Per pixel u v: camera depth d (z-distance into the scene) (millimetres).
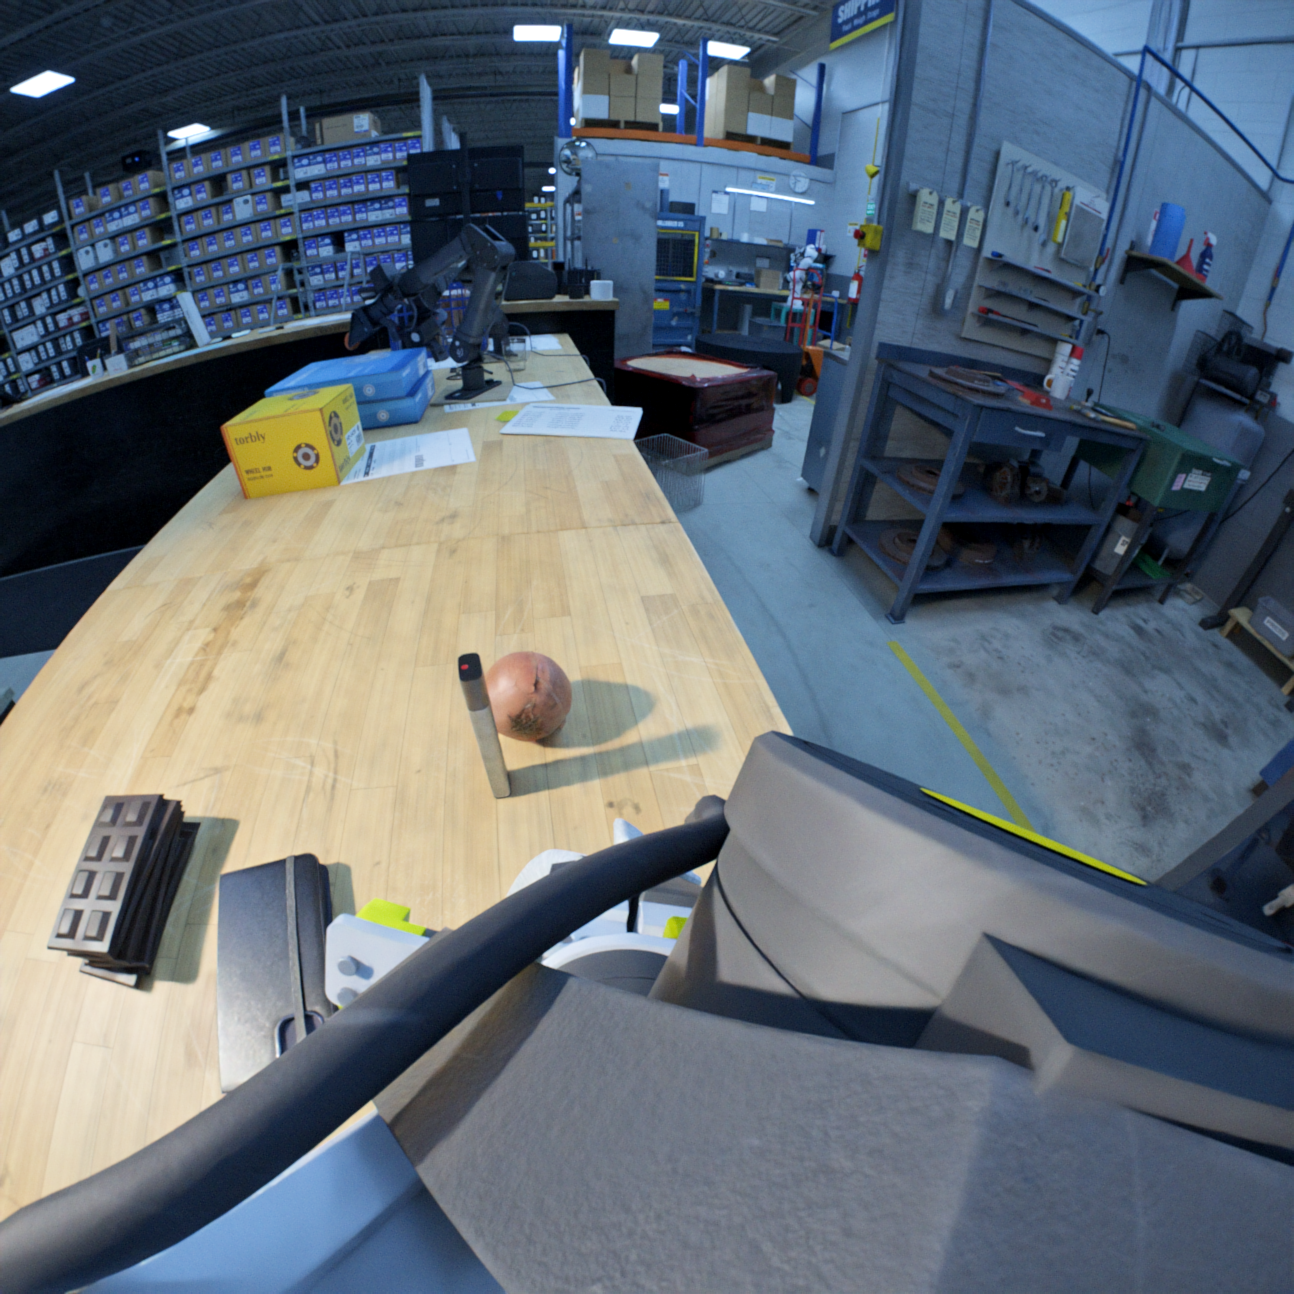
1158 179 1232
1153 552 2642
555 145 4485
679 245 4982
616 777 406
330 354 1981
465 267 1318
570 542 680
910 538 1997
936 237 1448
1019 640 1836
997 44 948
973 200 1353
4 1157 119
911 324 1673
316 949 268
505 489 807
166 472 2075
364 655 502
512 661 394
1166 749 1380
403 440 1004
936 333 1706
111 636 508
